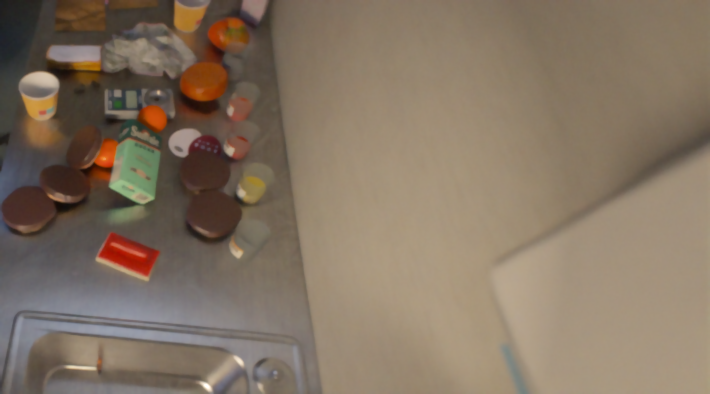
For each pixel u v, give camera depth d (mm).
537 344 281
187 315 895
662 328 225
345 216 796
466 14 569
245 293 917
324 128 910
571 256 266
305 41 1054
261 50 1275
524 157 470
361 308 724
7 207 987
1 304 909
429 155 603
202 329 876
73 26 1333
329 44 928
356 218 761
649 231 233
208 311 898
